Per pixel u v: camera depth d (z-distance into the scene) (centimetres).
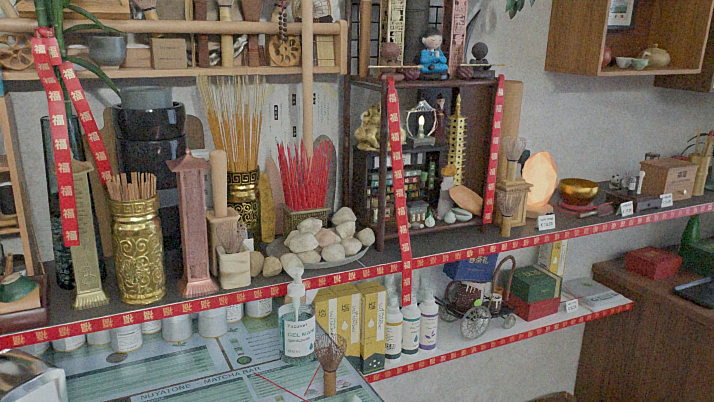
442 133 140.3
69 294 104.9
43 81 89.3
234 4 120.1
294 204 122.0
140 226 96.8
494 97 128.9
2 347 91.6
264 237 130.6
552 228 143.4
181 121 106.8
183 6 115.8
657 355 180.0
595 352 202.6
